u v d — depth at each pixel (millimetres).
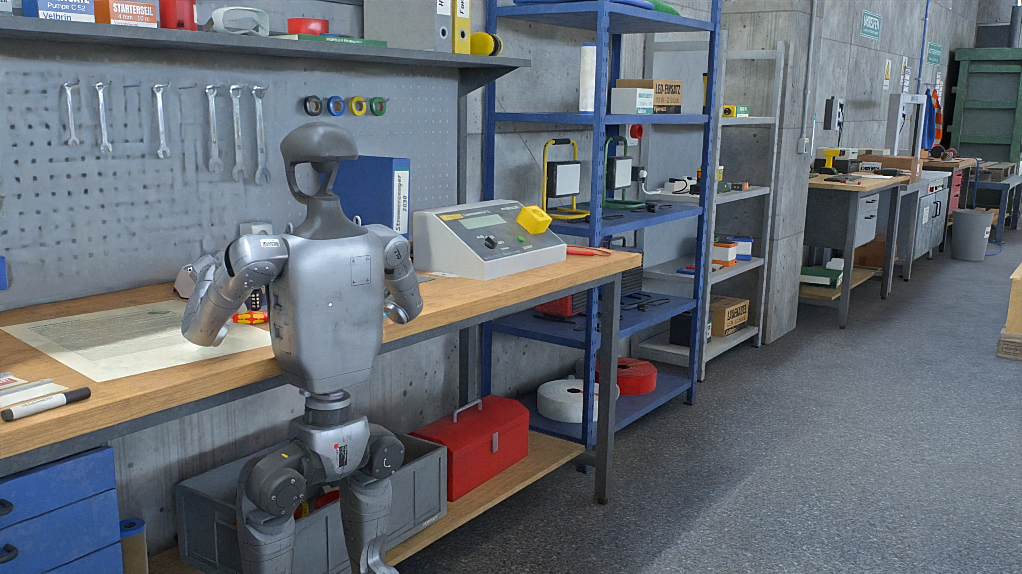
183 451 2426
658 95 3584
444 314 2069
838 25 6768
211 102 2270
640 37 4227
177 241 2275
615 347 2915
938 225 7724
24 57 1944
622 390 3784
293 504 1607
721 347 4562
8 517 1348
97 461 1456
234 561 2106
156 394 1468
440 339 3287
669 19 3346
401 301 1793
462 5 2590
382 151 2843
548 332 3333
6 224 1924
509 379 3705
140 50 2121
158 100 2149
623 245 3908
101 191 2131
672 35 4500
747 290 5055
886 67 8126
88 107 2036
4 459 1327
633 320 3540
